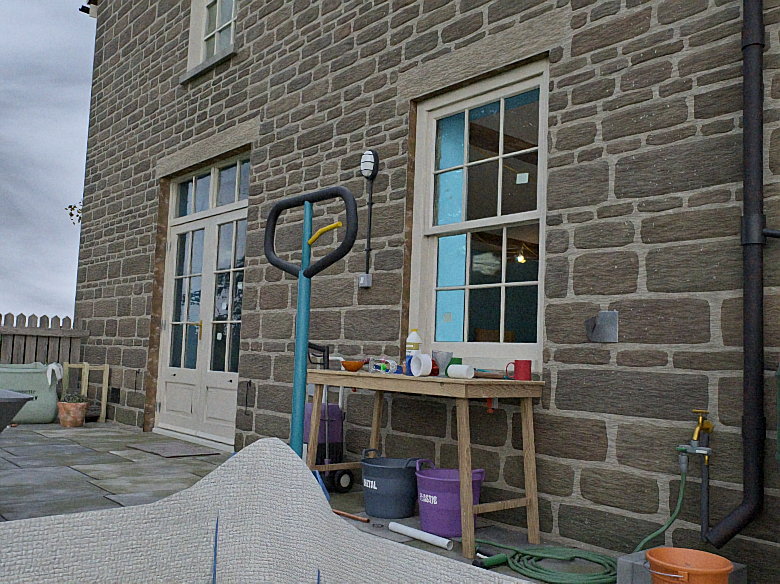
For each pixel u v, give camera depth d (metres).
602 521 3.169
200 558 0.920
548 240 3.520
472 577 0.725
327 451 4.228
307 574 0.916
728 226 2.858
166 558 0.889
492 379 3.365
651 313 3.076
